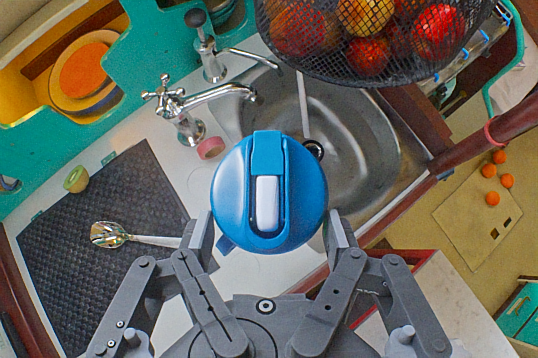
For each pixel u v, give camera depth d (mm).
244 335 92
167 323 480
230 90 443
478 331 552
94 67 564
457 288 581
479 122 1037
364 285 137
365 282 136
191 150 560
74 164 558
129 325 101
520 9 1020
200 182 544
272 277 499
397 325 113
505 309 1162
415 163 544
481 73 890
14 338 407
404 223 1378
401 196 530
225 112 576
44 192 544
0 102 420
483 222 1363
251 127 687
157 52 490
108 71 449
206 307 105
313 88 703
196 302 107
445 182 1423
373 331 566
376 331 566
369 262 140
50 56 579
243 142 169
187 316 483
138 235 517
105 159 558
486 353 537
